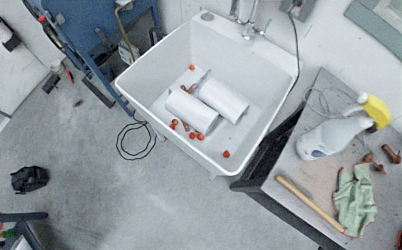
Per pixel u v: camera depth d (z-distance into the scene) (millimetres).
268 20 580
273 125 1209
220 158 821
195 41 866
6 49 1118
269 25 650
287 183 420
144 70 724
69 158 1345
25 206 1145
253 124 886
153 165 1343
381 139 488
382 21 325
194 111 765
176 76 972
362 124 260
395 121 493
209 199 1247
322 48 559
